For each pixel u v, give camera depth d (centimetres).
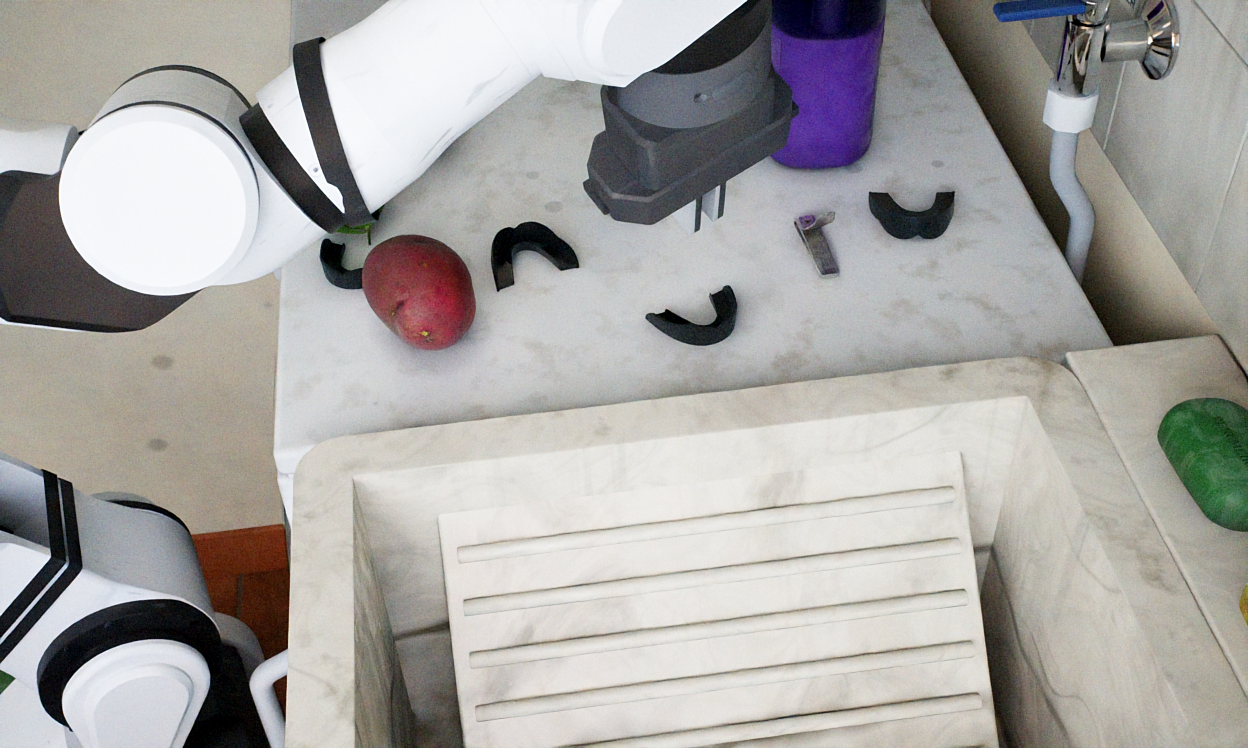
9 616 111.7
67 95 146.5
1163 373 91.5
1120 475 85.7
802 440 90.8
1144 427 88.3
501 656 90.2
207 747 155.4
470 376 98.0
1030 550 92.8
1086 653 85.6
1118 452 87.1
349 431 94.8
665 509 91.9
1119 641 80.9
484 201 111.7
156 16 142.0
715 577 91.2
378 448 89.4
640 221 81.4
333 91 63.6
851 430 90.8
